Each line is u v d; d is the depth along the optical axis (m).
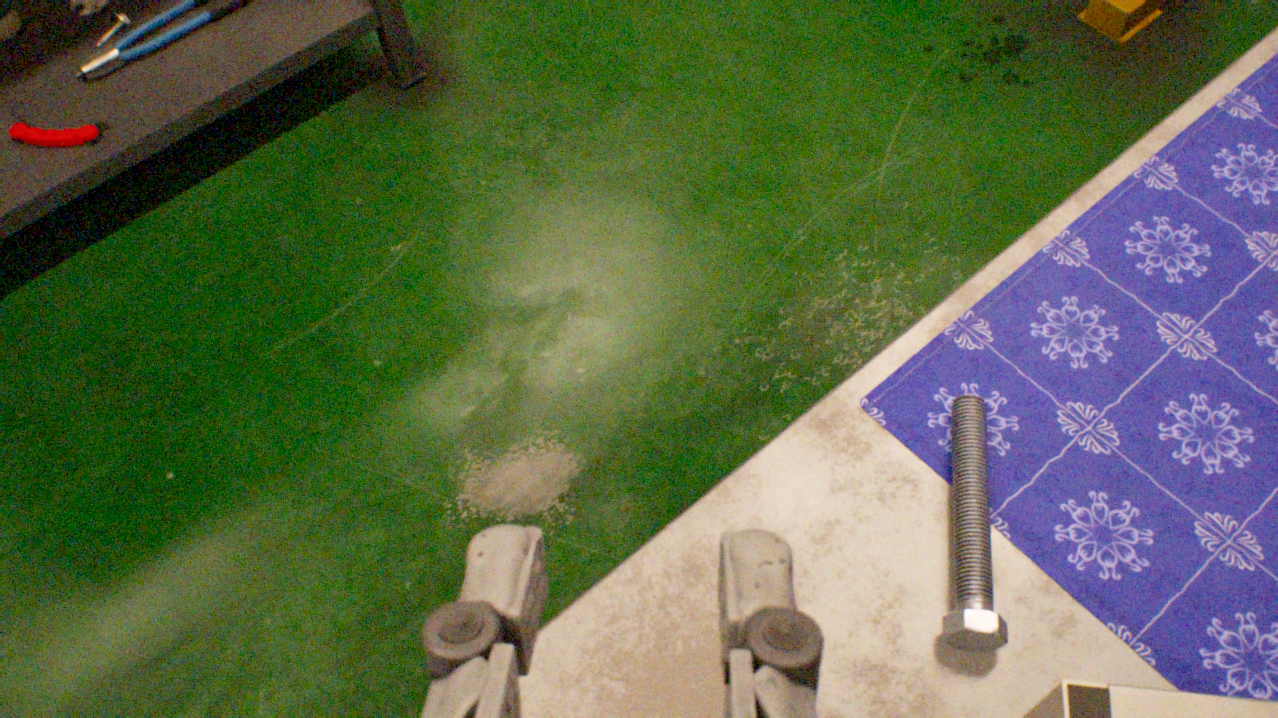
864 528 0.532
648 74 1.906
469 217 1.752
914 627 0.505
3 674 1.388
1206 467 0.541
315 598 1.426
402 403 1.576
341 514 1.488
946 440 0.554
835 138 1.813
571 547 1.451
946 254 1.681
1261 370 0.569
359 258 1.716
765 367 1.586
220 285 1.698
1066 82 1.861
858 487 0.543
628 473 1.505
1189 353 0.576
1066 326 0.587
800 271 1.673
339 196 1.784
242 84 1.680
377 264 1.709
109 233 1.761
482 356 1.613
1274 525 0.524
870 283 1.657
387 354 1.621
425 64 1.938
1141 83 1.854
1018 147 1.789
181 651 1.396
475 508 1.485
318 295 1.682
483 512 1.482
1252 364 0.571
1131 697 0.382
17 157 1.610
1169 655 0.494
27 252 1.746
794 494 0.542
